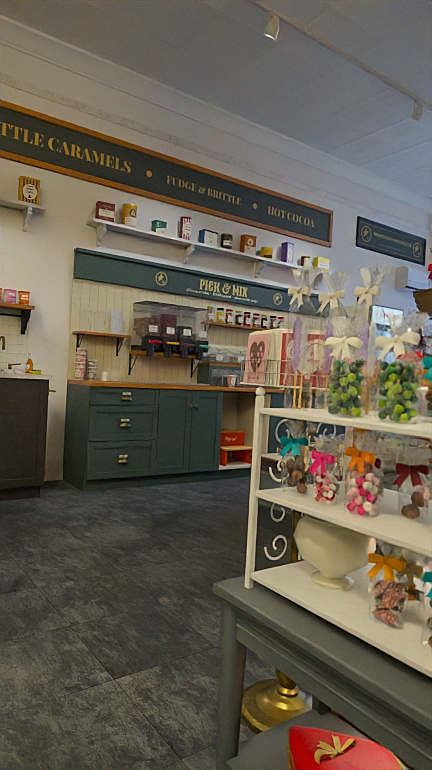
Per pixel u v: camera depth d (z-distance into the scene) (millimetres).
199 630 2030
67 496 3990
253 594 1053
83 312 4585
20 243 4276
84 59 4433
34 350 4385
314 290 6276
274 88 4810
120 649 1860
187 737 1431
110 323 4738
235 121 5375
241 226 5588
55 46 4282
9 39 4119
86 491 4185
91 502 3854
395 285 7155
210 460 4827
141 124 4827
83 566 2613
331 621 897
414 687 761
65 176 4463
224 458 5019
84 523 3329
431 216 7575
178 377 5188
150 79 4747
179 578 2530
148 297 4949
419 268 7487
